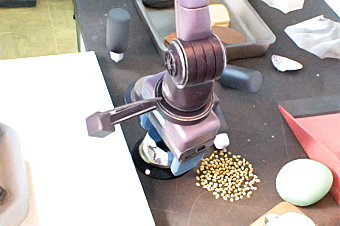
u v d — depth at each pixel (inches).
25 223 22.80
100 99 29.37
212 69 20.24
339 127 31.08
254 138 29.79
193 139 22.73
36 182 24.53
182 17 19.71
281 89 33.45
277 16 40.18
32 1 96.70
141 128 29.36
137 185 25.08
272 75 34.46
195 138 22.77
